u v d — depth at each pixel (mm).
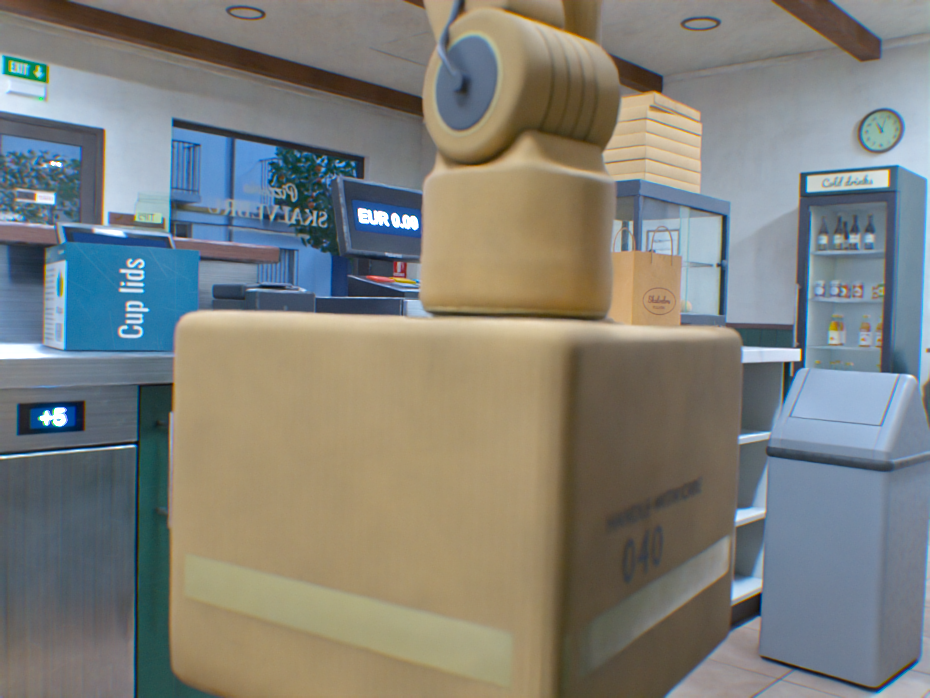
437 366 541
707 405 712
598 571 547
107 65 6439
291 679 607
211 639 649
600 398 539
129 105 6579
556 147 669
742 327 6560
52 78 6151
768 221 6448
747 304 6557
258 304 1762
